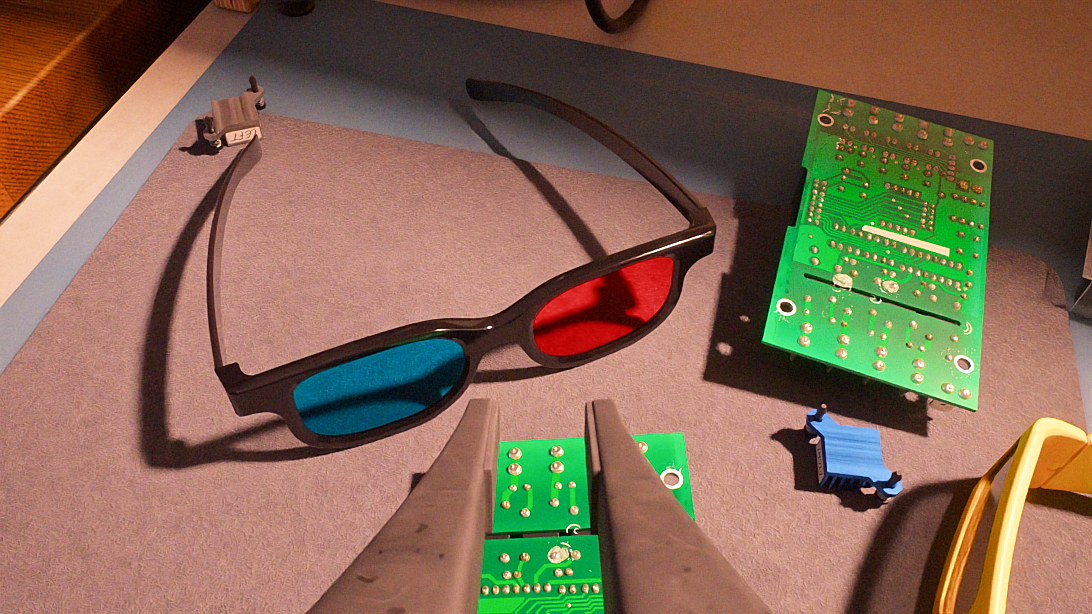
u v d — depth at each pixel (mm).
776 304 273
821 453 259
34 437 263
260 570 240
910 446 269
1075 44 408
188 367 280
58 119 391
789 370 285
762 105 372
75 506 250
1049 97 383
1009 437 271
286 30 396
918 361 265
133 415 268
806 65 393
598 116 365
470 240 316
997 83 388
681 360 286
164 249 310
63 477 255
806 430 267
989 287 309
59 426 265
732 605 93
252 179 333
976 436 271
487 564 222
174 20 452
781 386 281
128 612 232
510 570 221
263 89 370
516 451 243
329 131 351
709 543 104
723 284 307
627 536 105
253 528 247
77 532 245
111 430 265
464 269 308
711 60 393
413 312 296
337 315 294
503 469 241
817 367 286
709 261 313
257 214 322
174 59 384
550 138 355
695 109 369
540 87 375
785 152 354
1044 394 282
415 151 345
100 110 415
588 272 256
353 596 94
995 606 198
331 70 379
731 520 252
